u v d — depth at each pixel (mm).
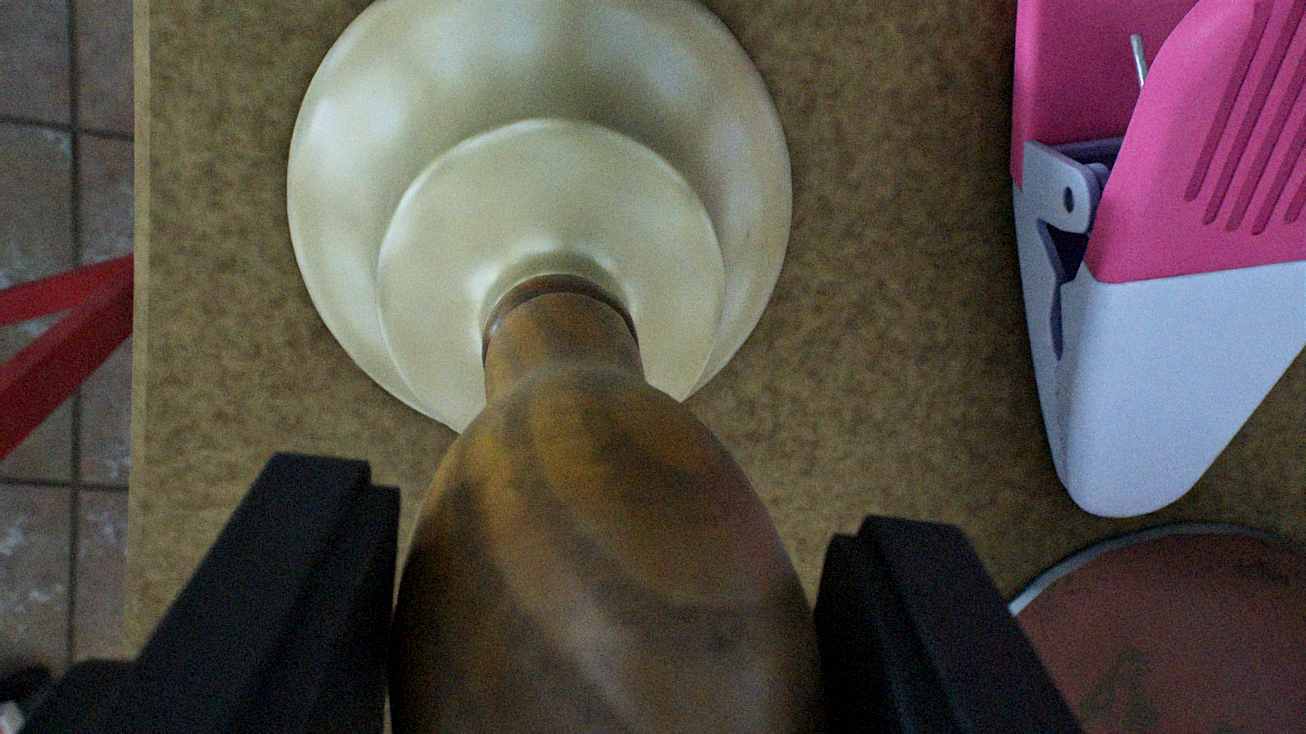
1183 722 184
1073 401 192
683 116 167
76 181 1042
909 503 219
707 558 60
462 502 68
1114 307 173
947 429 215
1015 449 217
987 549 224
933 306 206
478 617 58
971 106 195
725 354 198
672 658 54
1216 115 151
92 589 1169
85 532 1148
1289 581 207
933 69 193
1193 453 201
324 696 52
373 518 64
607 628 55
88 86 1015
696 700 53
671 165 143
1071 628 212
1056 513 223
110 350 710
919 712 54
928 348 209
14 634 1177
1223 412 194
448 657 58
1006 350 211
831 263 202
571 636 55
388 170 159
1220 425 197
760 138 185
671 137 156
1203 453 202
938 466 217
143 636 213
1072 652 208
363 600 60
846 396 211
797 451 213
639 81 165
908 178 198
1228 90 148
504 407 80
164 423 200
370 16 177
